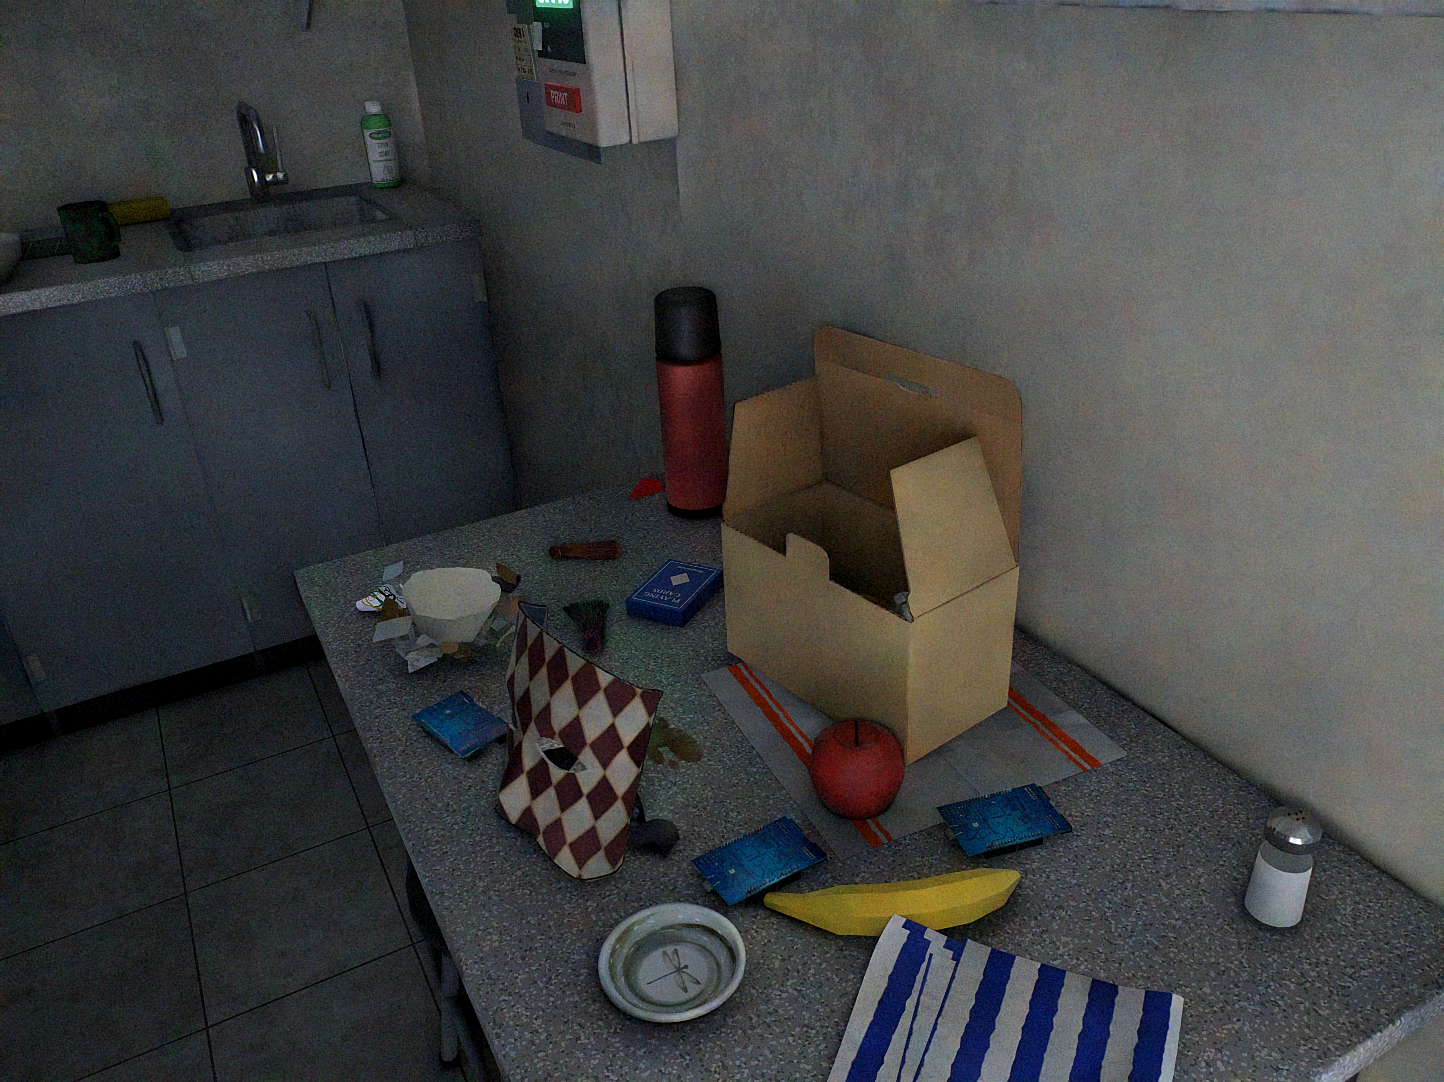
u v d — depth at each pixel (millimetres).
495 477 2423
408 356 2227
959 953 744
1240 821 845
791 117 1241
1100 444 956
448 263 2191
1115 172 864
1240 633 875
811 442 1046
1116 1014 696
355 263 2108
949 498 867
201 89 2383
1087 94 867
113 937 1779
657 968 742
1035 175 939
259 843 1956
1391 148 673
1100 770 905
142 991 1681
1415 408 703
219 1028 1616
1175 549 912
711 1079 676
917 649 868
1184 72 786
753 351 1466
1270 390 793
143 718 2304
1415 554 729
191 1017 1635
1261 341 789
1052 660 1044
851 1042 692
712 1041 700
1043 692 1000
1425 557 723
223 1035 1605
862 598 888
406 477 2326
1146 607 959
